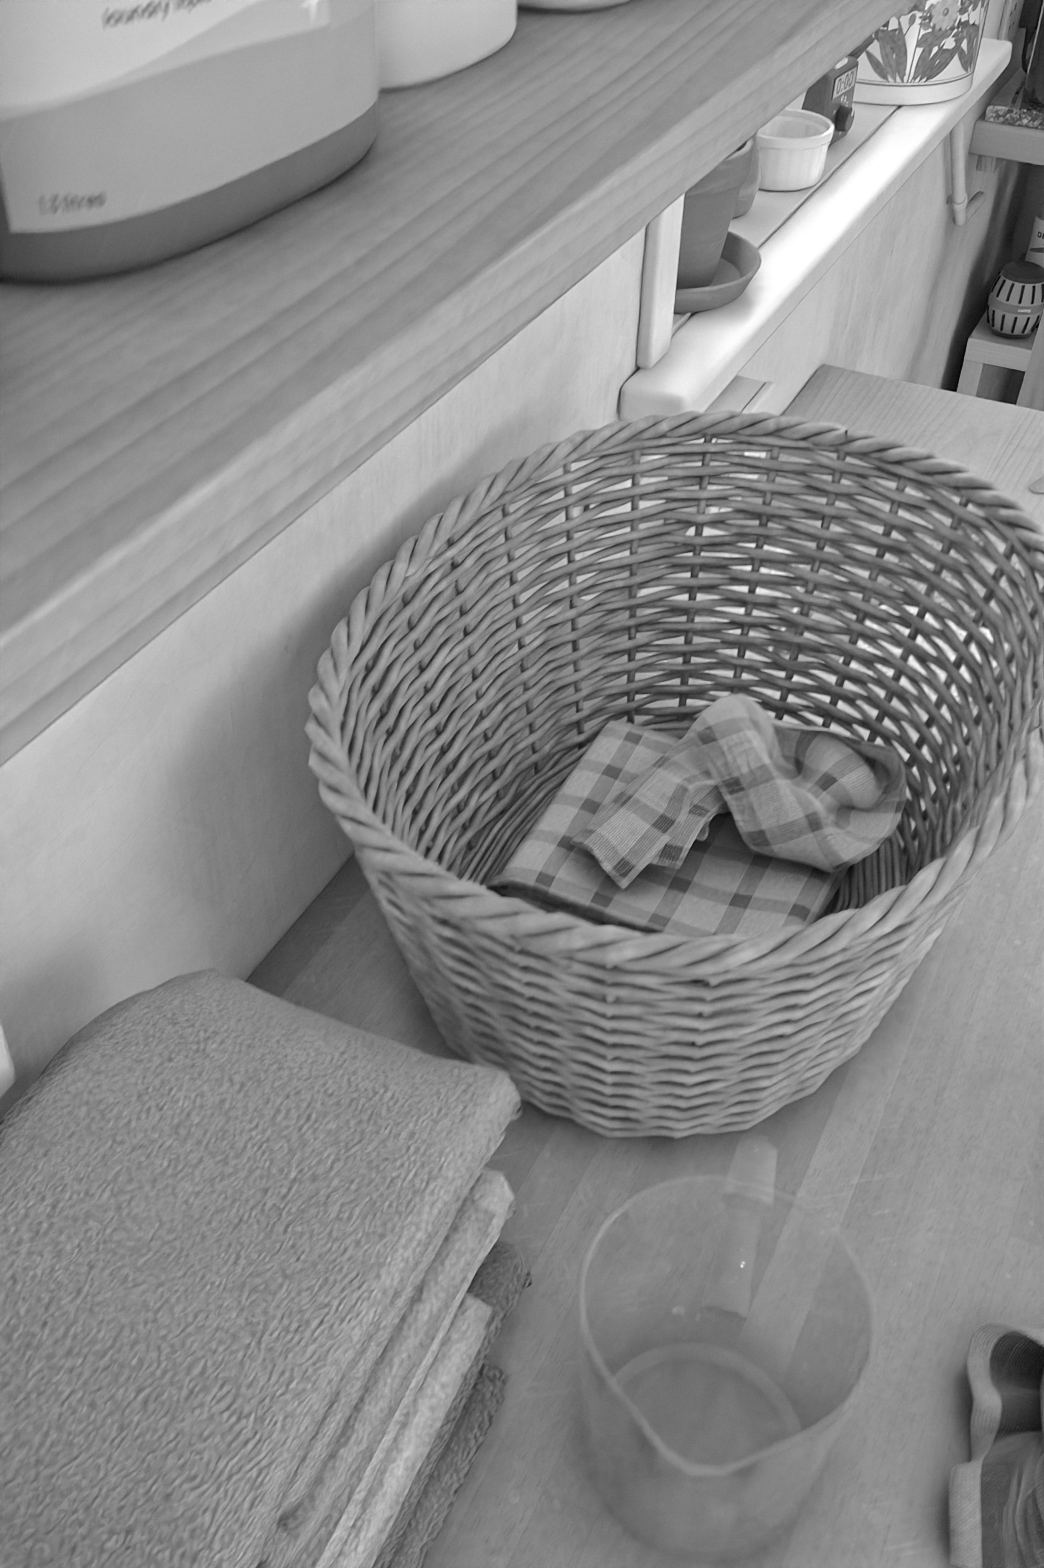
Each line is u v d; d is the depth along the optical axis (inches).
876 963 25.94
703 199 44.63
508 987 26.03
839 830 32.63
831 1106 30.53
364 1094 22.48
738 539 37.60
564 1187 28.93
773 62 18.82
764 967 23.17
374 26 14.98
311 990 32.56
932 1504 24.56
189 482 10.50
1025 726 29.44
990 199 90.67
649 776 33.18
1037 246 94.74
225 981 25.32
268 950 33.48
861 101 62.47
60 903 25.76
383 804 30.13
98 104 12.16
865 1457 25.11
